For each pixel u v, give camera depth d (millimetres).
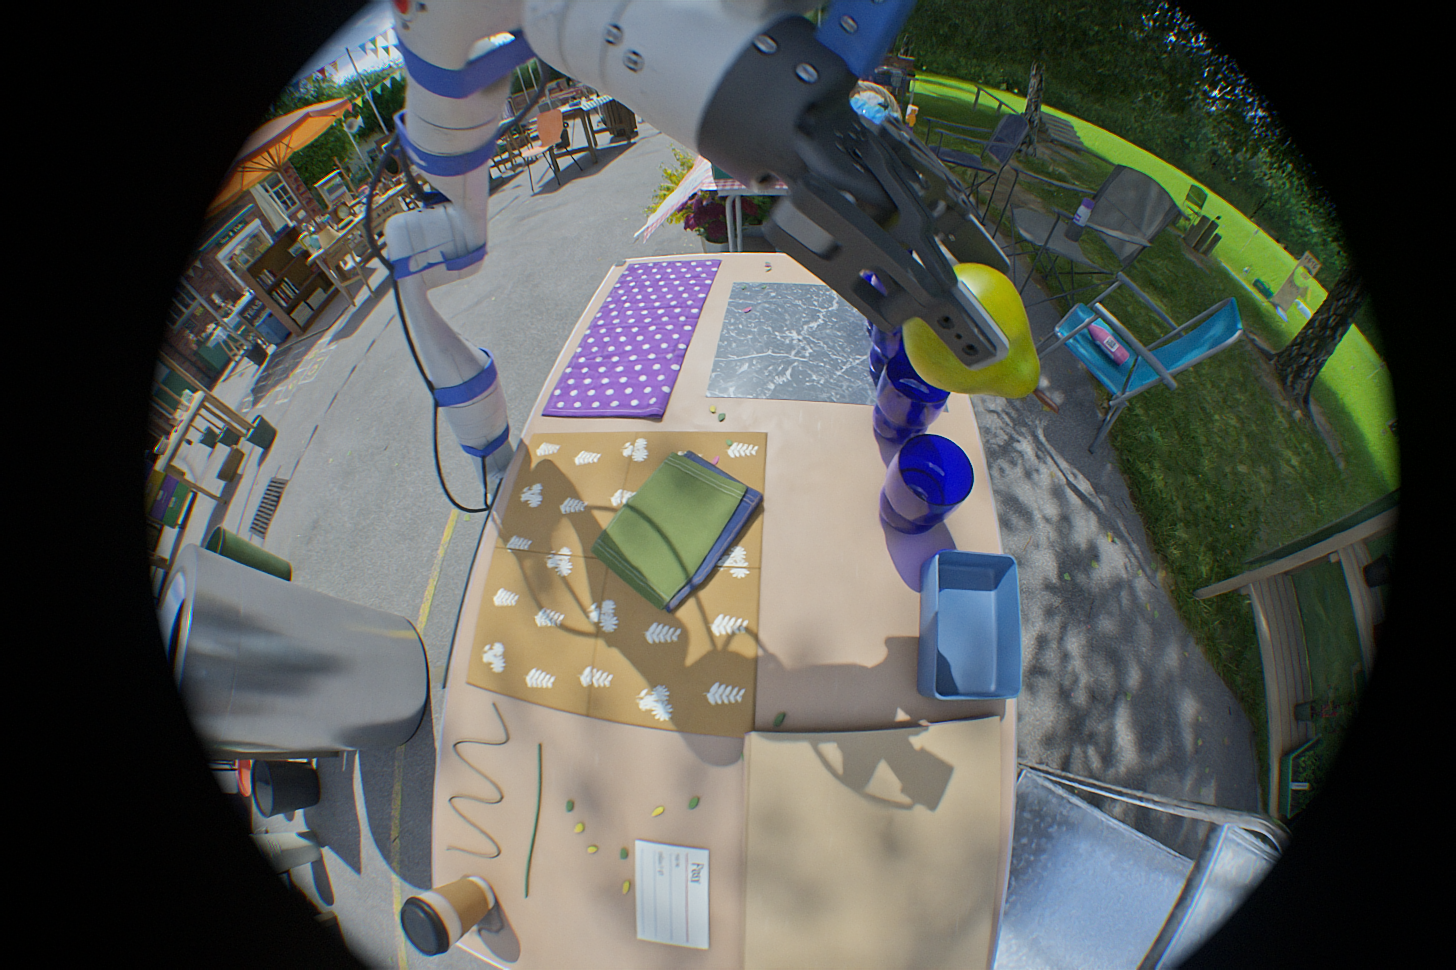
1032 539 1119
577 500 438
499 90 119
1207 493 1174
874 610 376
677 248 1974
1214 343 658
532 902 213
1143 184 999
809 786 284
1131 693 838
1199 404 1456
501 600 377
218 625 251
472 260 281
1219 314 701
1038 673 915
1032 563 1080
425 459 1313
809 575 396
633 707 330
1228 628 870
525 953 175
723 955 202
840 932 207
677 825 275
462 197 193
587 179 2908
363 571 1057
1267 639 582
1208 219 2592
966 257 163
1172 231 3320
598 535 417
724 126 97
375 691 659
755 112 90
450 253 257
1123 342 1135
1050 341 1603
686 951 203
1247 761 582
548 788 283
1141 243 1030
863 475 451
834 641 363
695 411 499
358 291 2457
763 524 423
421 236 224
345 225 1655
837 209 90
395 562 1085
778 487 445
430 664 919
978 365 142
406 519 1174
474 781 275
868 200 109
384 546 1115
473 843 237
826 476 451
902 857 244
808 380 521
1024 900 447
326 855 450
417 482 1257
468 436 413
